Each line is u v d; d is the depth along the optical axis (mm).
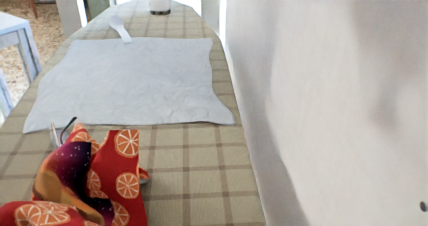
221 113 535
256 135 695
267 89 581
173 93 591
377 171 244
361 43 260
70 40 781
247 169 438
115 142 363
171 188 410
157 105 559
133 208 357
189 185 414
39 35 3148
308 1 370
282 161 501
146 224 354
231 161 450
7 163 444
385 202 235
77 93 588
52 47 2927
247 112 796
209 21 1241
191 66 676
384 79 231
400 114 214
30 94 586
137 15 927
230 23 1055
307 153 391
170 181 420
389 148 228
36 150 466
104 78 633
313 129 369
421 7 192
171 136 493
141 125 514
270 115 566
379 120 239
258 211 383
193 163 447
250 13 714
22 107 552
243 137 495
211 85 614
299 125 416
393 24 218
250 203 392
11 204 299
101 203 380
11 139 485
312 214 381
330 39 316
